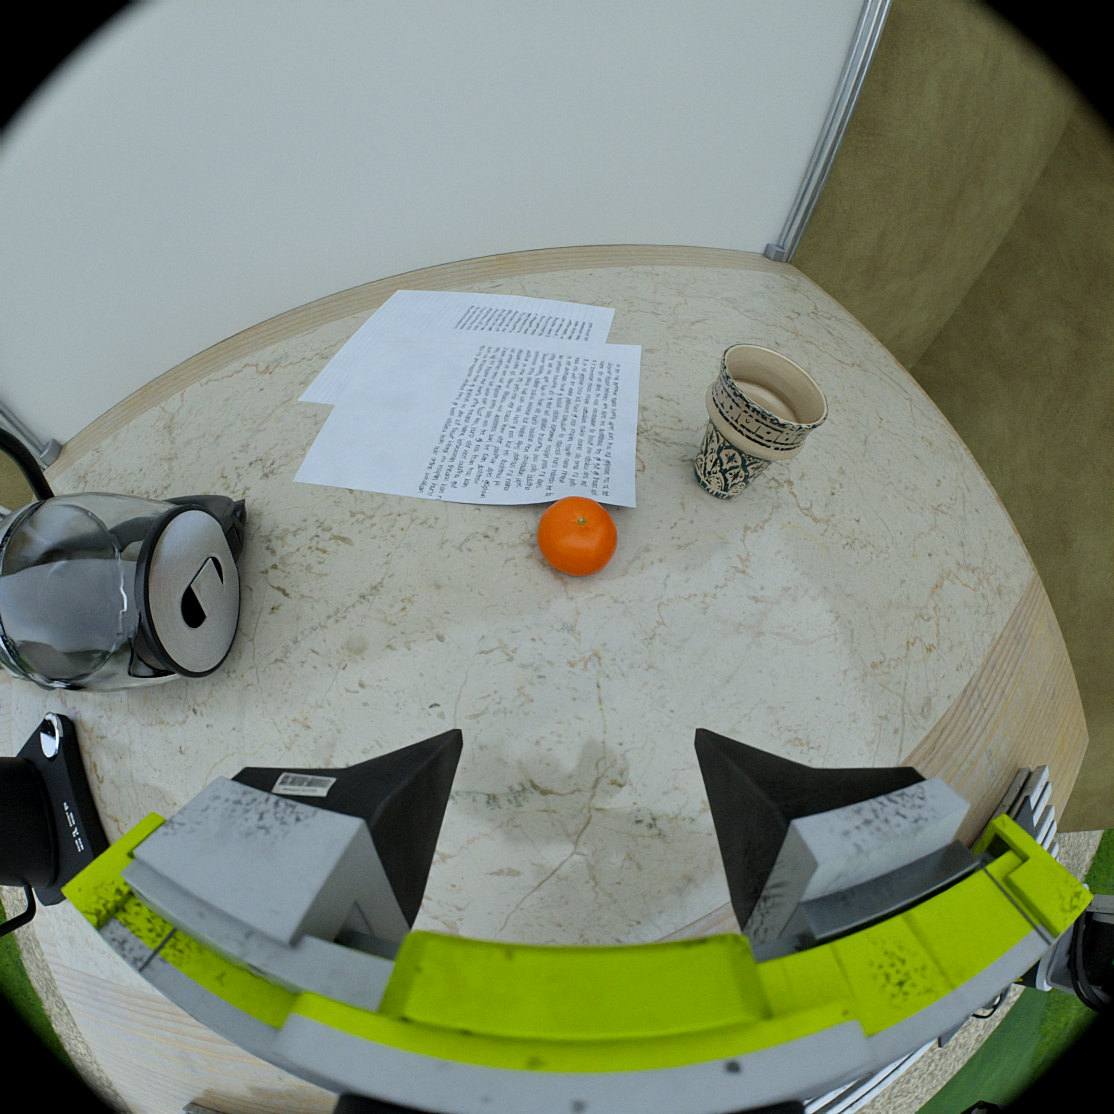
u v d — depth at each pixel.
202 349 0.376
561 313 0.402
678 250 0.529
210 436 0.312
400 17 0.126
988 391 1.052
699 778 0.225
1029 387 0.834
